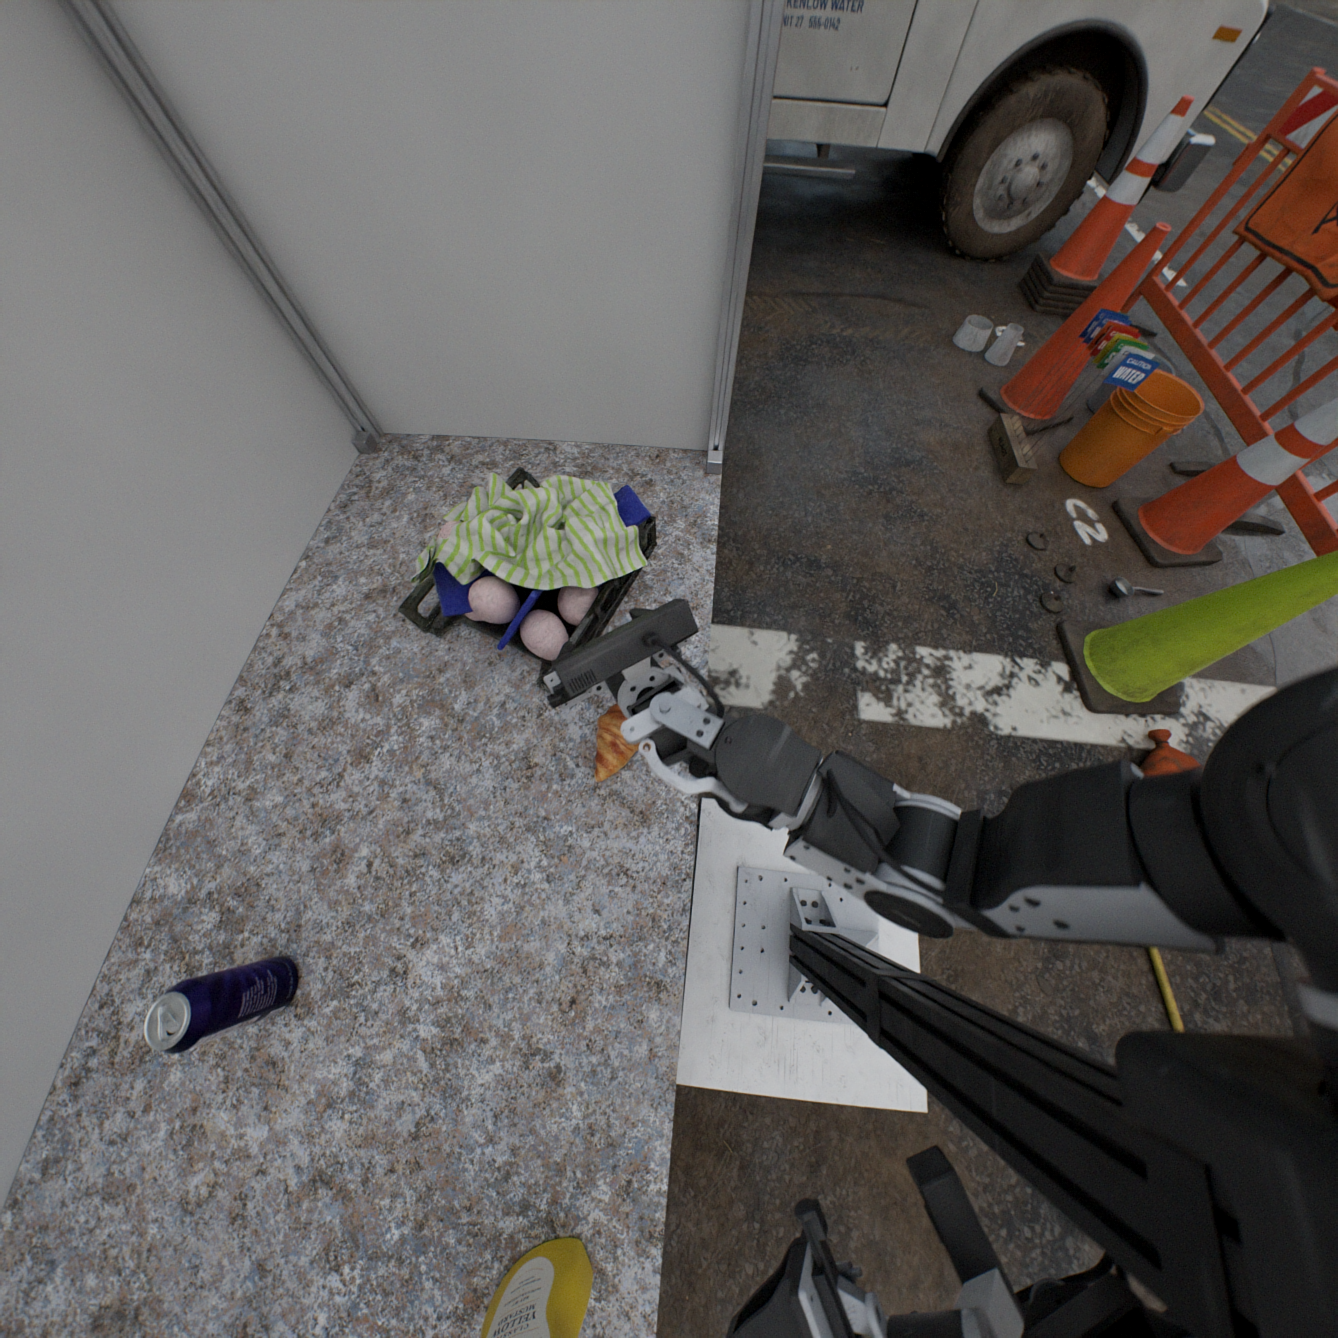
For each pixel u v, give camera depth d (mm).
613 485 730
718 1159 912
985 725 1327
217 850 493
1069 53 1891
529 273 532
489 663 596
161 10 334
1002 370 2080
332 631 616
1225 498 1391
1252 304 1647
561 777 534
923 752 1293
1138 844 161
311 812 513
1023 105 1928
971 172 2183
